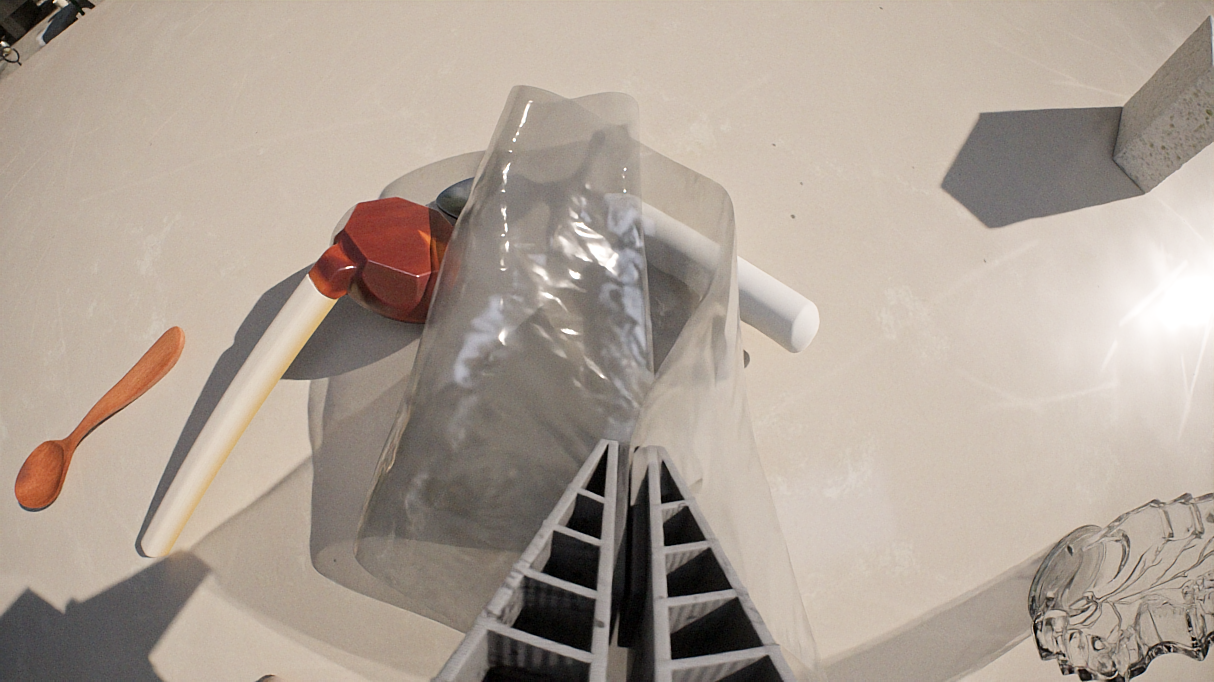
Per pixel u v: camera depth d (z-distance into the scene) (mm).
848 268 245
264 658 206
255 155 300
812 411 227
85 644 207
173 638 210
